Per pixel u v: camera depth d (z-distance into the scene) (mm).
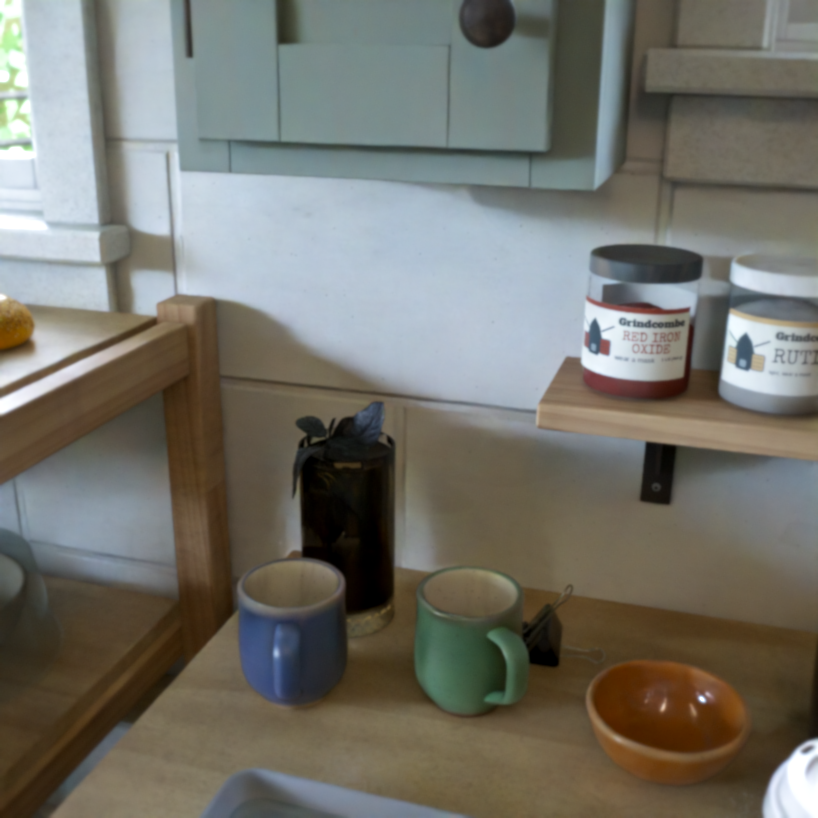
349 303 835
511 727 687
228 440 916
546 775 640
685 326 671
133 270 888
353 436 764
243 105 604
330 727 685
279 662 642
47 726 773
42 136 852
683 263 656
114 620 920
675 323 665
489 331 806
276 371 877
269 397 888
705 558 813
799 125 676
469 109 564
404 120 577
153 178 853
